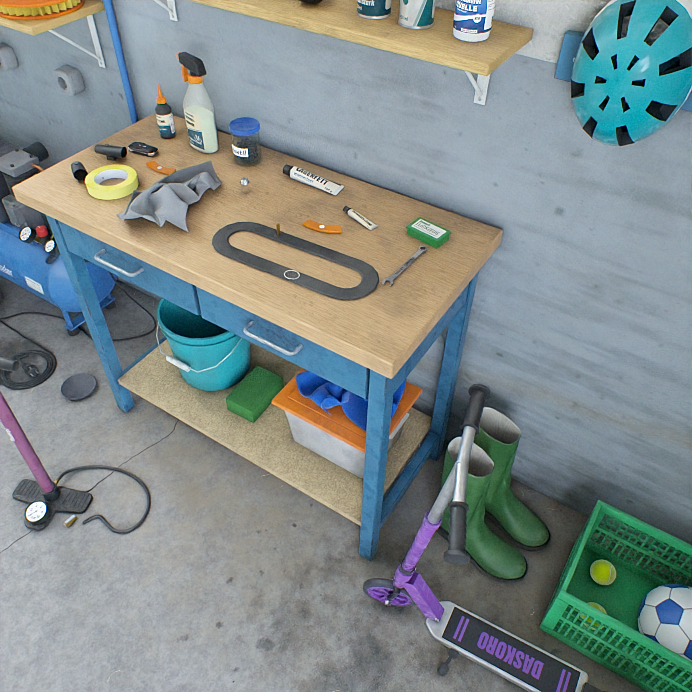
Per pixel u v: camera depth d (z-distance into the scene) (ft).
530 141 4.234
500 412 6.000
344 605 5.572
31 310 8.198
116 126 6.619
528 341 5.291
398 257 4.464
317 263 4.406
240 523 6.114
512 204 4.599
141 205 4.647
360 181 5.164
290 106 5.179
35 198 4.944
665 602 5.033
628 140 3.626
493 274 5.081
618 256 4.382
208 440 6.794
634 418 5.160
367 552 5.771
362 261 4.401
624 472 5.591
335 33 3.803
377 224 4.743
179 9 5.221
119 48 5.787
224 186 5.088
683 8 3.145
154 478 6.456
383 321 4.002
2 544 5.935
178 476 6.475
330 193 5.033
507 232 4.769
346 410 5.560
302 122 5.210
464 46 3.582
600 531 5.714
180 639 5.355
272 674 5.171
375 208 4.892
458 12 3.563
